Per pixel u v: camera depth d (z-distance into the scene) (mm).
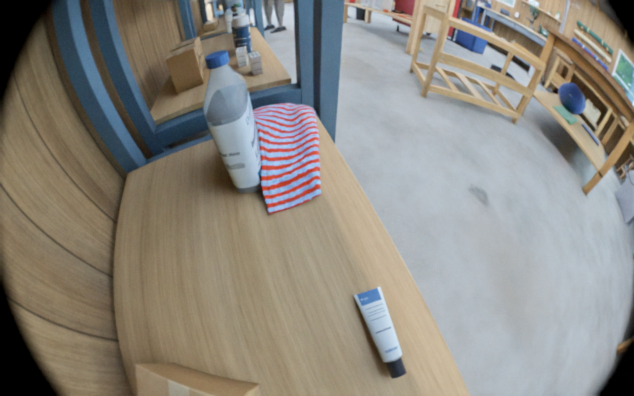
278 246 315
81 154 240
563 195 705
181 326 226
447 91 1004
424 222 615
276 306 263
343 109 938
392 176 716
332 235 329
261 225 334
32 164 86
